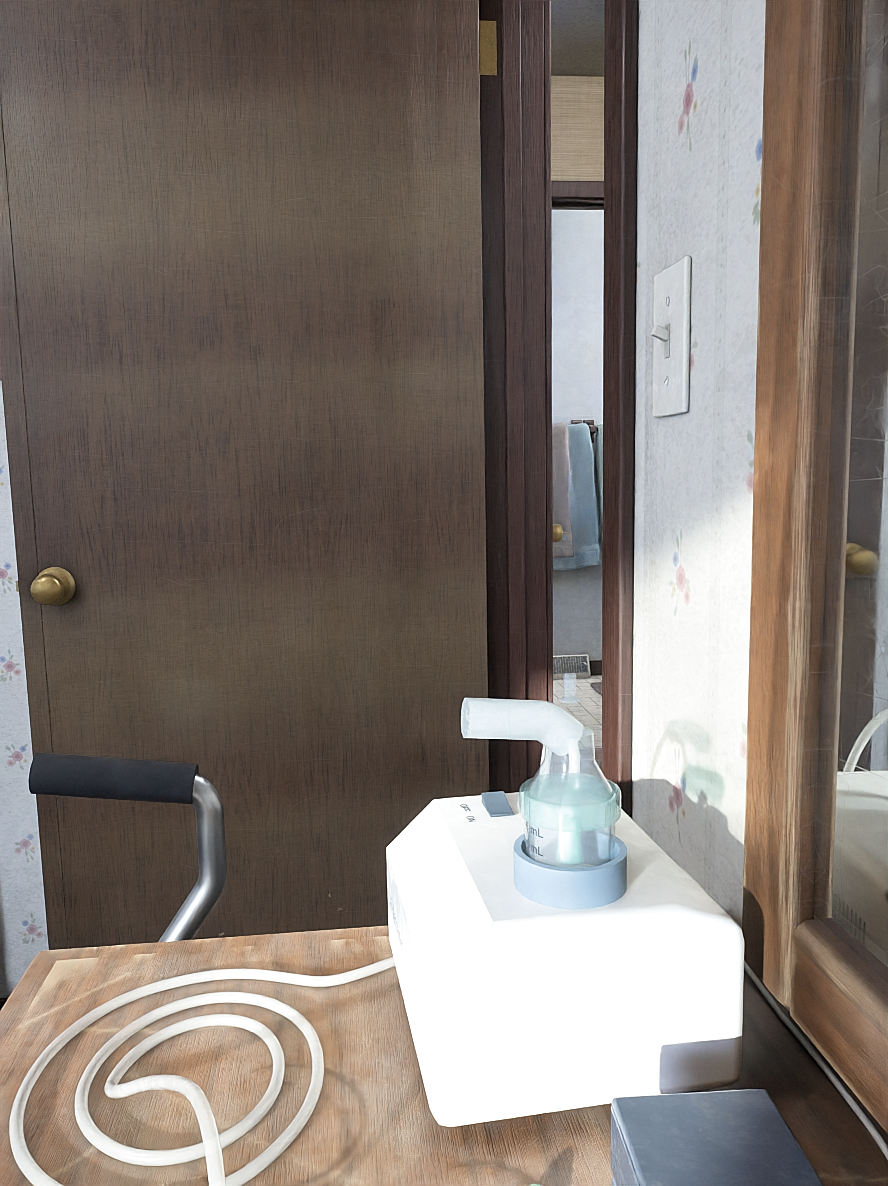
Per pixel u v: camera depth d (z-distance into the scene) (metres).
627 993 0.409
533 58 1.593
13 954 1.796
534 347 1.658
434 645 1.661
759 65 0.553
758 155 0.558
